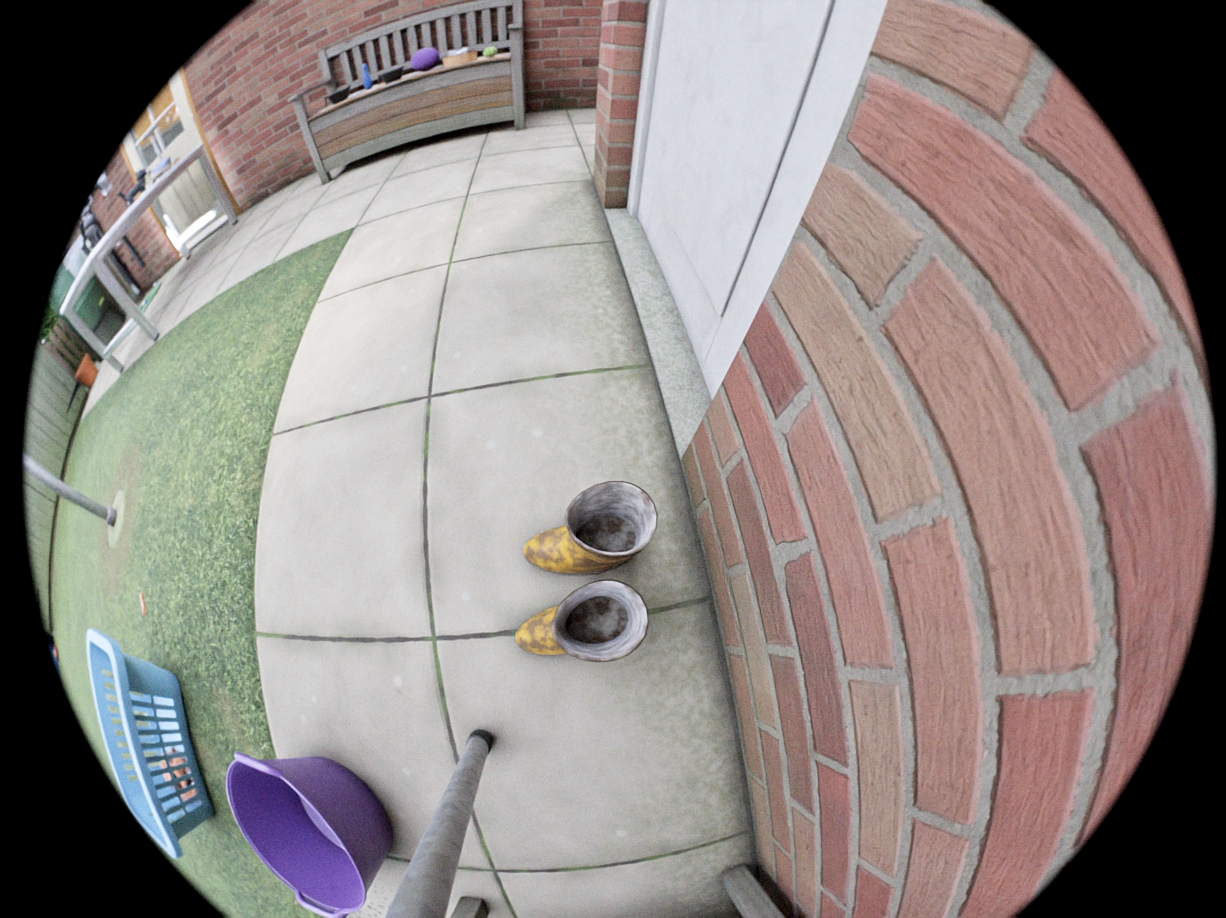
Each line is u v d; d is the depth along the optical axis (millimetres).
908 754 148
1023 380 89
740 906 253
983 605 117
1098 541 52
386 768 393
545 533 522
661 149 609
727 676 507
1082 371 56
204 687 348
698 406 677
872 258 163
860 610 223
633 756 451
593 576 557
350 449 604
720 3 204
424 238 870
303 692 418
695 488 581
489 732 448
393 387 662
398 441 618
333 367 675
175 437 564
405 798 375
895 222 135
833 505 252
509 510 587
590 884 340
